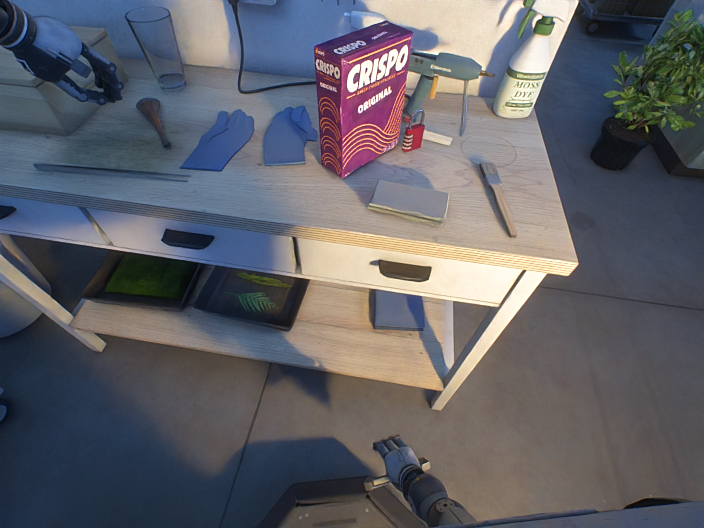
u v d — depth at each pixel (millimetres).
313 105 830
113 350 1385
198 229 692
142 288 1268
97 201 632
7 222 779
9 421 1220
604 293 1622
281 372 1353
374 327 1231
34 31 511
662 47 1770
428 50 824
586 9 3444
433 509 624
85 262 1636
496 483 1153
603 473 1180
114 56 820
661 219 1930
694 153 2007
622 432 1260
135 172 659
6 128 730
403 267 666
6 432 1199
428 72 707
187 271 1315
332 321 1247
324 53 523
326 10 794
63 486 1112
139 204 620
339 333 1219
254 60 905
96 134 734
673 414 1304
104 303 1250
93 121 762
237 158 700
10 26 488
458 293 722
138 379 1320
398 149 735
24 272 1357
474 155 731
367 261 687
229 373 1344
